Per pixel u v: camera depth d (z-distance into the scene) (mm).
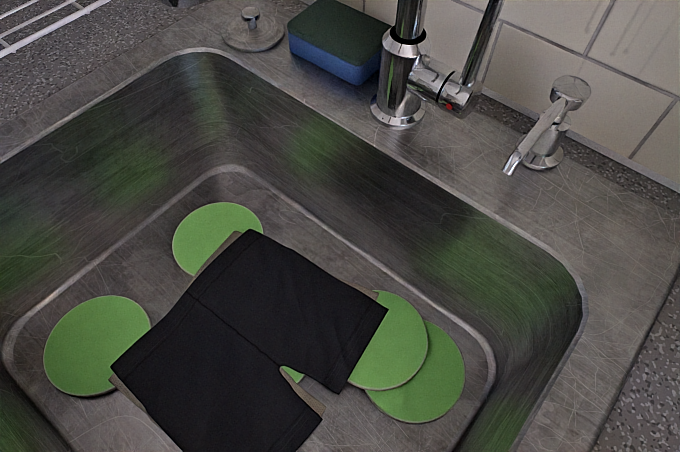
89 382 473
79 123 455
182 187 608
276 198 608
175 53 498
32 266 495
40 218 474
